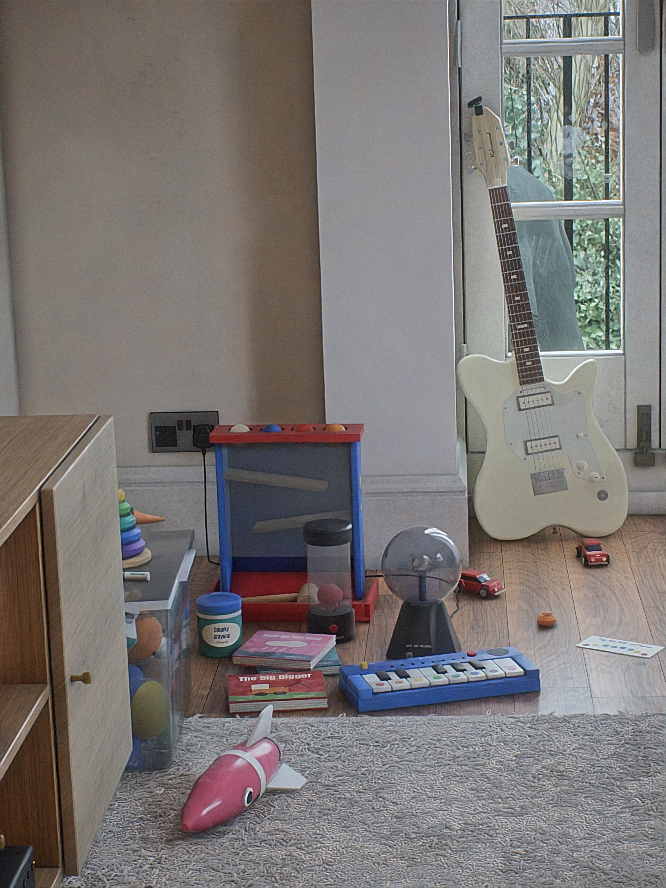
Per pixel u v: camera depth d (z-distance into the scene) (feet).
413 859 9.396
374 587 13.346
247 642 12.279
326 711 11.430
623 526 15.126
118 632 9.847
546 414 14.779
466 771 10.396
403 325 13.902
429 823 9.782
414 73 13.528
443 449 14.075
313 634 12.390
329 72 13.560
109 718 9.556
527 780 10.273
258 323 14.393
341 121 13.626
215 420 14.537
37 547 8.398
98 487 9.386
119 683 9.847
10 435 9.413
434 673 11.606
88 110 14.137
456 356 15.289
